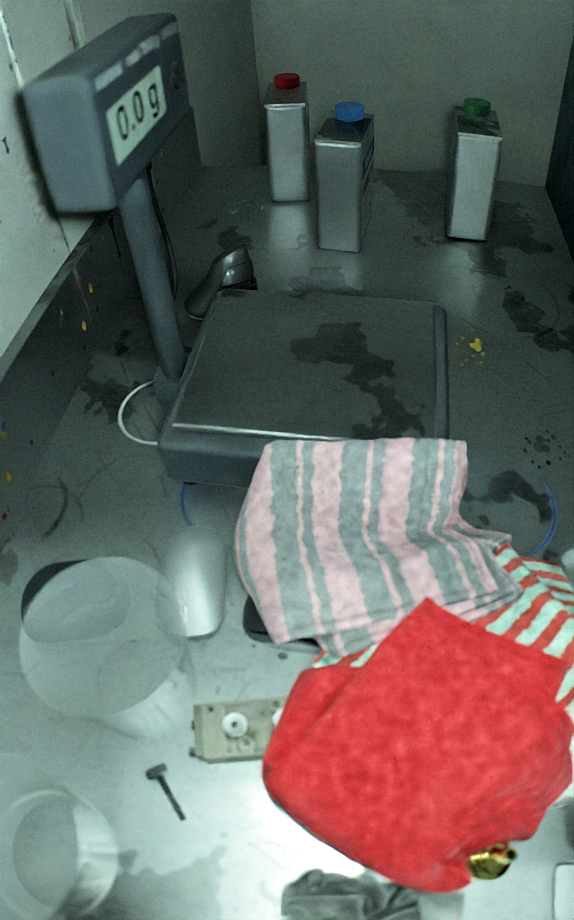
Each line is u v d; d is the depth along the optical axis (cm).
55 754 44.0
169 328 57.1
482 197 77.3
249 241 86.2
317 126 153.7
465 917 34.4
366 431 51.9
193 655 49.0
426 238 84.3
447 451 49.1
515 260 80.2
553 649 39.3
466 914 34.6
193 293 74.1
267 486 48.9
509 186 94.3
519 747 33.7
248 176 99.9
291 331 60.5
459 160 73.9
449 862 31.8
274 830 39.8
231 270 71.2
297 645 47.0
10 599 53.1
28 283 59.6
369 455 49.8
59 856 38.7
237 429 53.1
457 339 70.3
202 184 99.3
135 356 72.2
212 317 62.9
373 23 127.2
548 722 34.6
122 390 68.8
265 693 46.6
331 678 41.4
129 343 73.8
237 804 41.2
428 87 138.3
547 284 76.5
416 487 49.8
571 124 124.5
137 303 78.9
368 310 61.9
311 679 41.7
